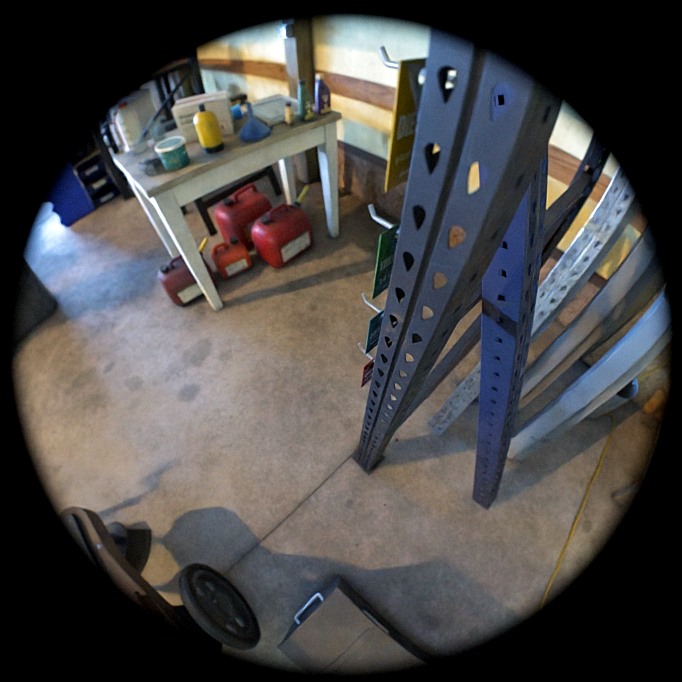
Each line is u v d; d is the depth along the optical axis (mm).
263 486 1209
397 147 229
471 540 1085
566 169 1146
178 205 1166
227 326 1656
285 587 1009
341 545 1090
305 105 1266
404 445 1297
